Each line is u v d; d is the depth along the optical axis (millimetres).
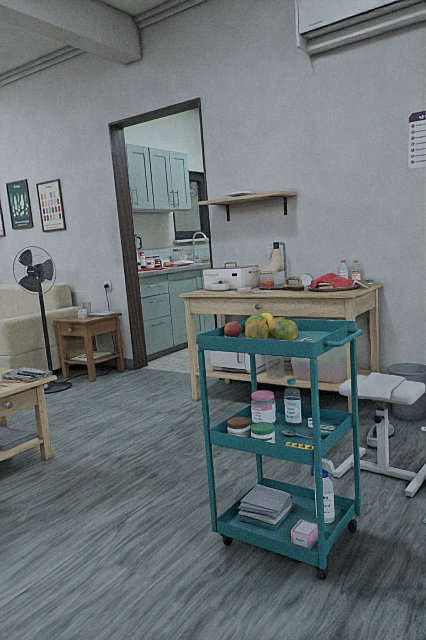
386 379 2165
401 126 2823
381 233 2987
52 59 4278
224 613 1463
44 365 4253
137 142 5232
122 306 4364
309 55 3047
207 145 3572
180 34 3538
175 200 5262
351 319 2686
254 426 1639
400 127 2827
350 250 3112
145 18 3651
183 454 2568
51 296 4525
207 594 1545
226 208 3570
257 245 3483
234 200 3283
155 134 5458
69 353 4466
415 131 2786
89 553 1799
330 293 2723
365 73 2883
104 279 4433
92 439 2869
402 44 2750
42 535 1938
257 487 1879
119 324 4344
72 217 4526
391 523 1842
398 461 2320
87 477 2395
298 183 3230
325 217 3167
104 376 4268
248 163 3410
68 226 4579
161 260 5396
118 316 4331
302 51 3067
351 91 2944
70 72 4213
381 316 3075
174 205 5184
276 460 2419
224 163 3518
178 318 5000
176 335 4970
